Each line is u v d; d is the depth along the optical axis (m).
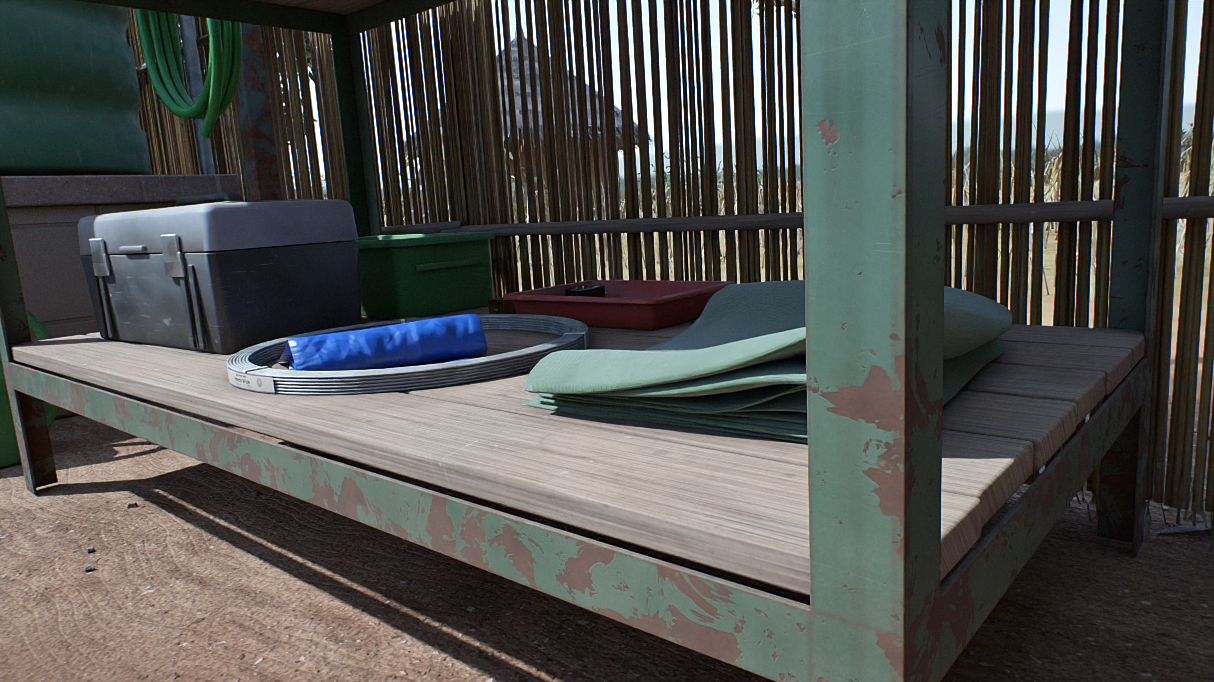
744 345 0.495
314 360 0.751
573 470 0.459
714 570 0.816
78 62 1.734
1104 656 0.628
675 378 0.503
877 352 0.294
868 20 0.276
